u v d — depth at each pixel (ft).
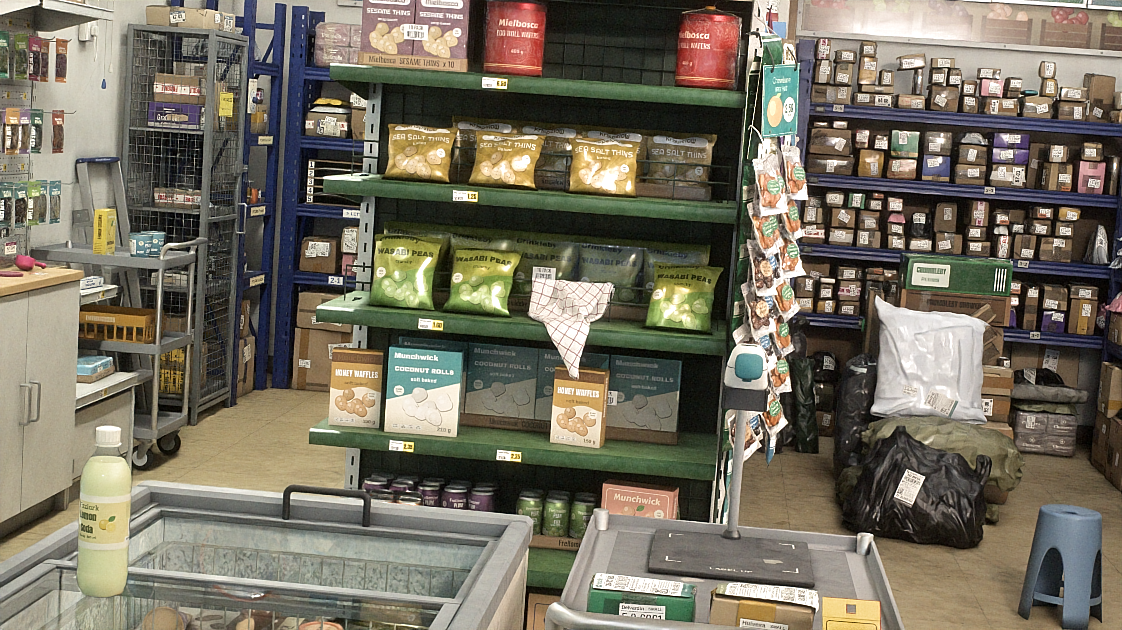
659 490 13.046
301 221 30.437
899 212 28.531
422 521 8.908
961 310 25.107
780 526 21.843
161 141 27.108
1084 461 28.216
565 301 13.002
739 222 12.665
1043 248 28.268
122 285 25.335
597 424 13.059
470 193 12.697
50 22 21.679
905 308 24.437
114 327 22.445
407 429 13.113
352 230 29.258
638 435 13.457
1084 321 28.305
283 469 23.114
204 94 25.824
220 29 25.973
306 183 30.466
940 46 29.523
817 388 28.782
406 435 13.035
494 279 13.057
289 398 28.769
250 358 28.844
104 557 7.094
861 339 29.934
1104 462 27.094
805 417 27.148
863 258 28.505
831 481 25.005
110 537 7.092
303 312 29.577
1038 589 18.800
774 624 6.866
